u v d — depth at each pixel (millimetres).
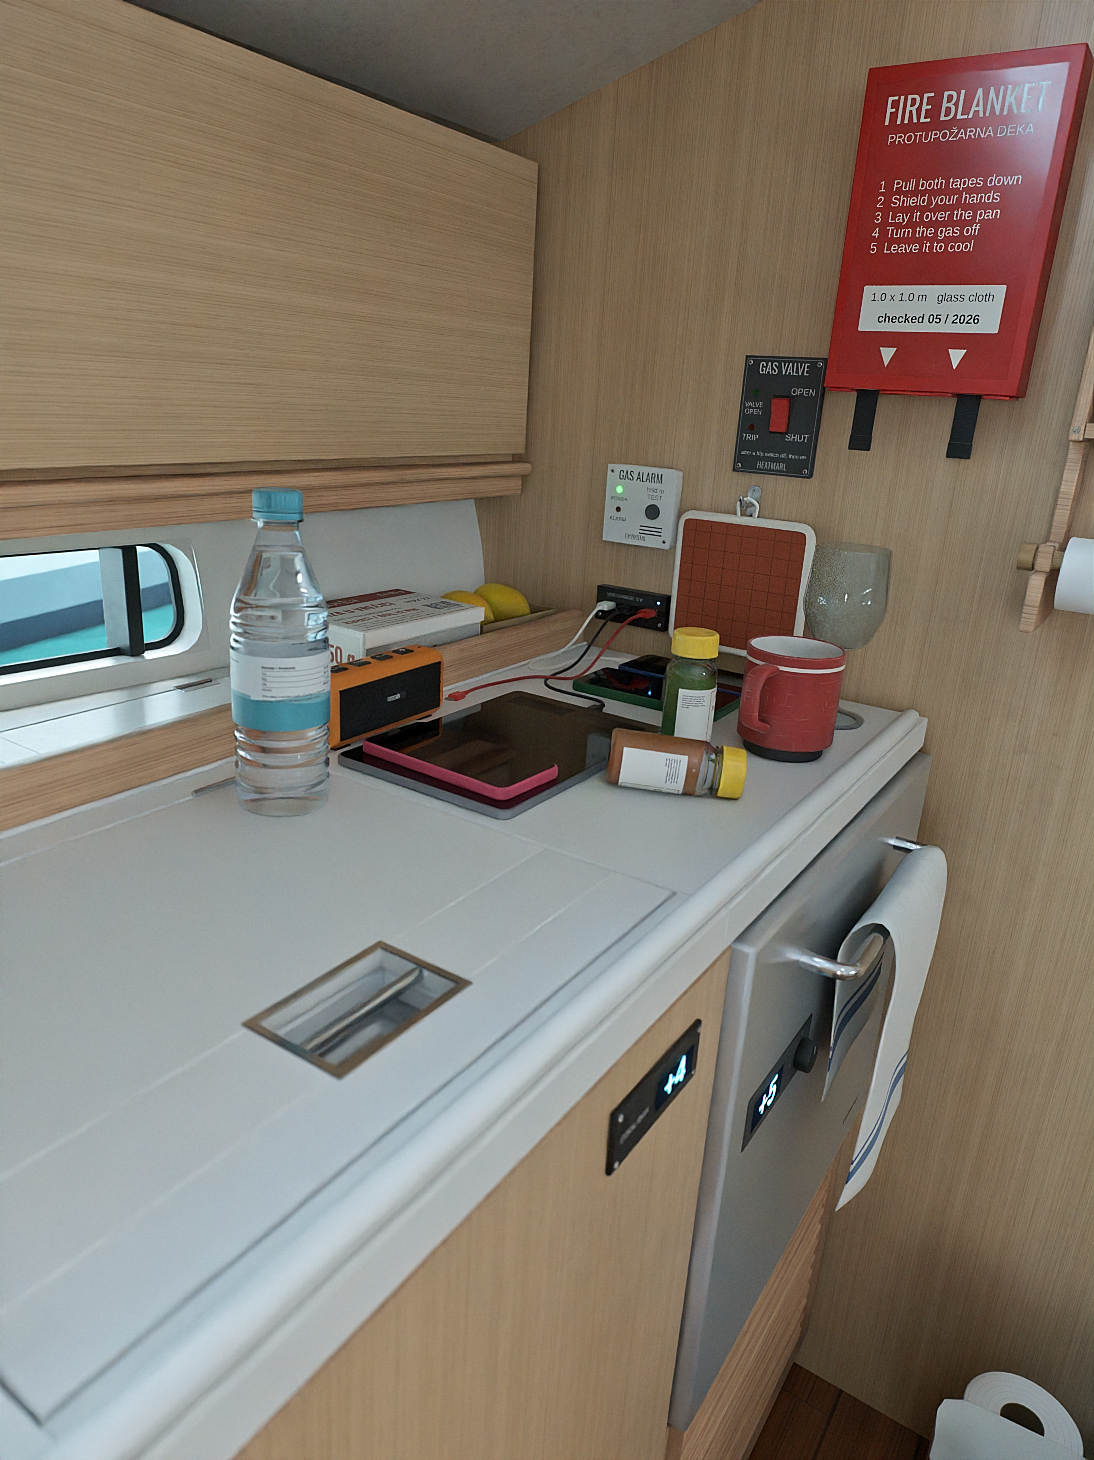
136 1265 328
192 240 742
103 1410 265
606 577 1162
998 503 911
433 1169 362
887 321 883
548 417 1154
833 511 996
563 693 978
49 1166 367
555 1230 478
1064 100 774
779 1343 1091
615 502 1106
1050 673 921
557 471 1165
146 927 527
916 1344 1180
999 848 986
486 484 1116
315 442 887
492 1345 446
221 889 570
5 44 608
